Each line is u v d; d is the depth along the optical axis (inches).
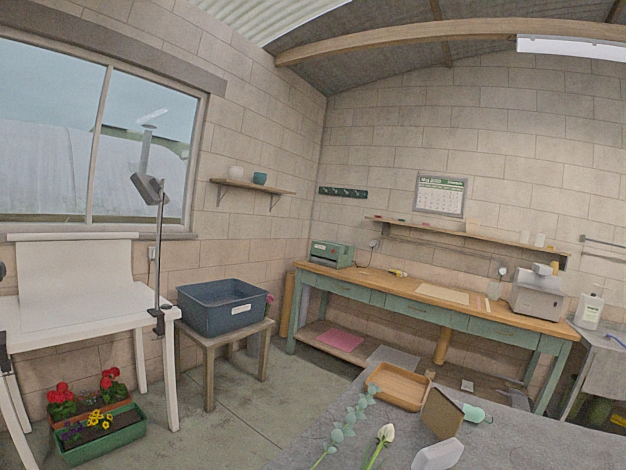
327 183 113.95
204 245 75.54
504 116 73.23
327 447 17.38
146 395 60.90
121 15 40.82
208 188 72.88
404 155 94.68
